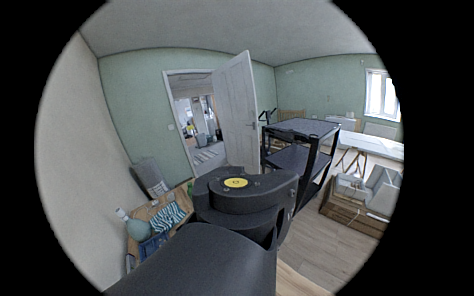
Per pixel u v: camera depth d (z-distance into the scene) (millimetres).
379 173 438
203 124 4428
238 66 1137
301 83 2287
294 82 2436
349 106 1478
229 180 78
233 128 1754
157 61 1067
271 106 2997
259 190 58
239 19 762
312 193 967
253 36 1133
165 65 1148
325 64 1528
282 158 1040
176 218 547
